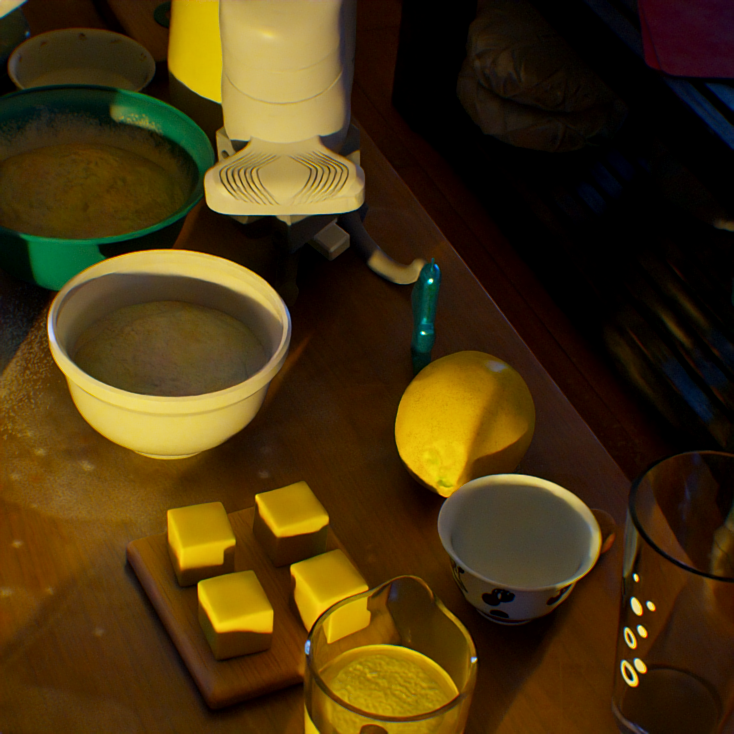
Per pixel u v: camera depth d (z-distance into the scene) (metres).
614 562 1.064
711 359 2.564
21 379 1.150
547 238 2.765
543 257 2.788
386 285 1.242
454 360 1.080
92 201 1.202
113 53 1.362
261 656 0.981
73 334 1.101
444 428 1.051
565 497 1.028
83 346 1.103
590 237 2.758
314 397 1.154
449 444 1.050
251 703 0.973
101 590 1.025
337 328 1.205
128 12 1.439
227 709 0.969
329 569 0.990
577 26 2.560
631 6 2.528
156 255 1.127
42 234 1.175
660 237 2.768
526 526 1.044
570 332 2.751
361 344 1.195
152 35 1.416
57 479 1.087
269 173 1.098
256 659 0.979
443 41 3.021
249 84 1.080
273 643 0.988
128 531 1.059
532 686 0.993
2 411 1.127
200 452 1.111
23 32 1.389
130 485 1.087
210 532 1.005
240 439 1.122
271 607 0.968
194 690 0.977
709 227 2.795
